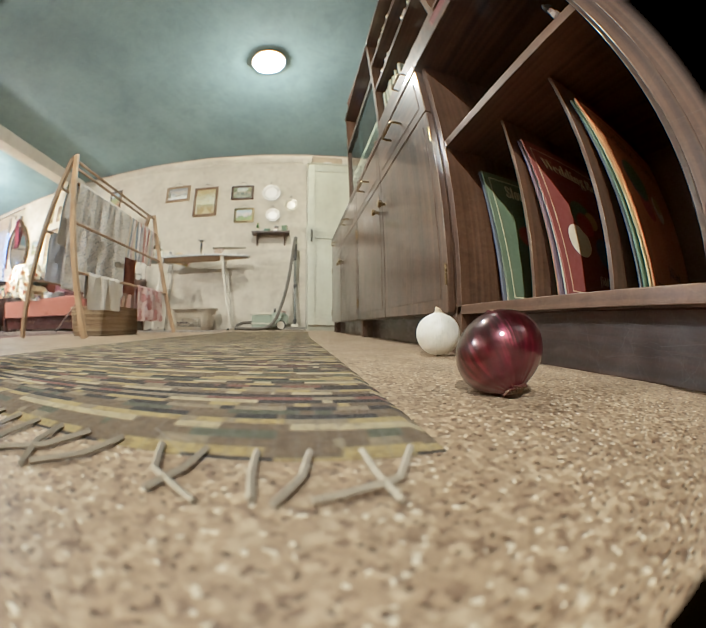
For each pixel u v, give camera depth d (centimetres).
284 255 348.4
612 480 5.4
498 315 18.4
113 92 162.4
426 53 44.2
